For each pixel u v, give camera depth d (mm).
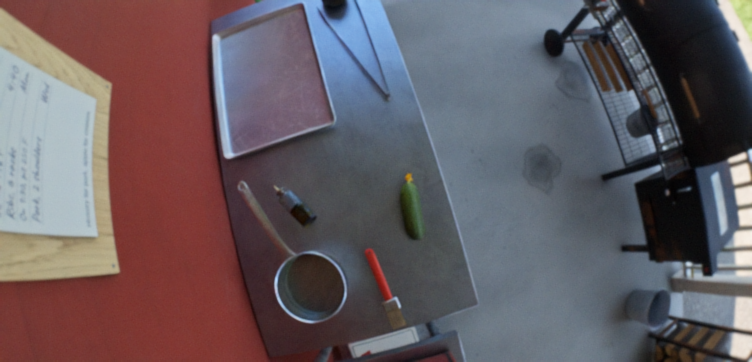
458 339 784
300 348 707
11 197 152
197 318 482
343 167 785
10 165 154
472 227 1626
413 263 745
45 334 156
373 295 732
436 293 732
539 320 1530
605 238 1604
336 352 1388
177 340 405
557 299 1549
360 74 829
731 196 860
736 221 837
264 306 725
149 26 511
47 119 222
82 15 284
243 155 792
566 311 1534
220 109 799
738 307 1427
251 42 852
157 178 491
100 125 340
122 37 408
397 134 799
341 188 776
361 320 721
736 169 1685
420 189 775
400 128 802
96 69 340
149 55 511
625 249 1549
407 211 723
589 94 1767
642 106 939
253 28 861
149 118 496
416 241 754
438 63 1790
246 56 843
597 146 1704
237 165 787
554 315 1532
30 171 188
